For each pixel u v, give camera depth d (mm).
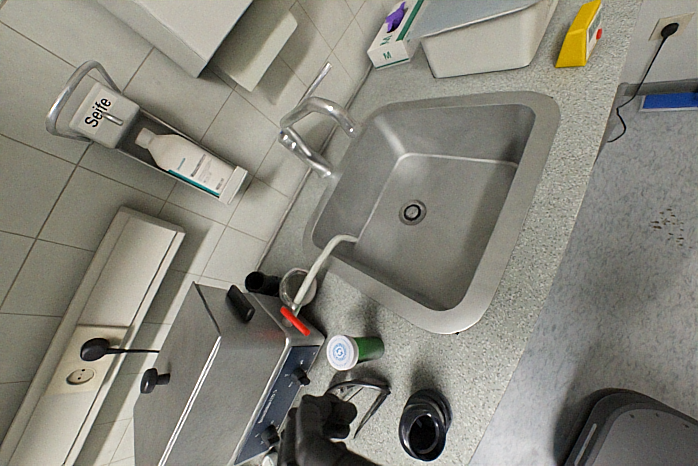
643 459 456
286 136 499
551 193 289
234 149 507
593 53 315
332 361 286
